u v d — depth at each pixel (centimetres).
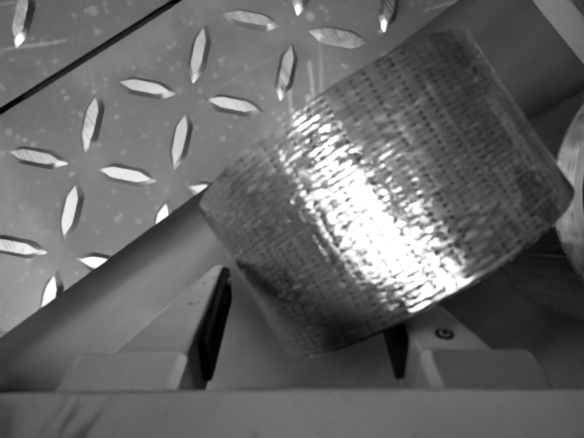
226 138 18.3
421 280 8.1
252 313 17.3
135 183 18.0
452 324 8.8
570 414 5.3
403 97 8.3
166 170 18.2
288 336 10.3
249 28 18.6
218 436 5.0
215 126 18.3
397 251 8.2
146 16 18.6
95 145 18.2
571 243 12.7
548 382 6.9
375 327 8.5
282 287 9.6
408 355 8.8
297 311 9.5
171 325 8.8
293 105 18.4
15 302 17.8
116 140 18.2
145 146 18.2
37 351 17.1
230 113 18.3
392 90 8.3
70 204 17.8
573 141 12.9
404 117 8.2
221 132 18.3
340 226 8.4
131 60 18.4
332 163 8.3
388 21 18.5
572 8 18.2
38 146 18.2
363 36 18.6
